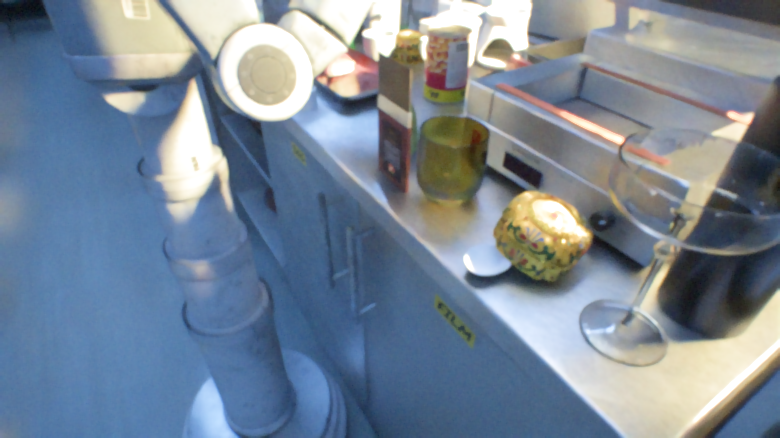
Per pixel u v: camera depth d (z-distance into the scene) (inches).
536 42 40.08
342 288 34.36
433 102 29.30
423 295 22.55
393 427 34.95
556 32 40.45
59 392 49.15
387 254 24.74
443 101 29.02
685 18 19.91
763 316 15.49
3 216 73.59
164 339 54.82
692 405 12.86
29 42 145.71
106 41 17.99
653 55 21.88
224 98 15.75
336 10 15.77
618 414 12.62
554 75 22.21
